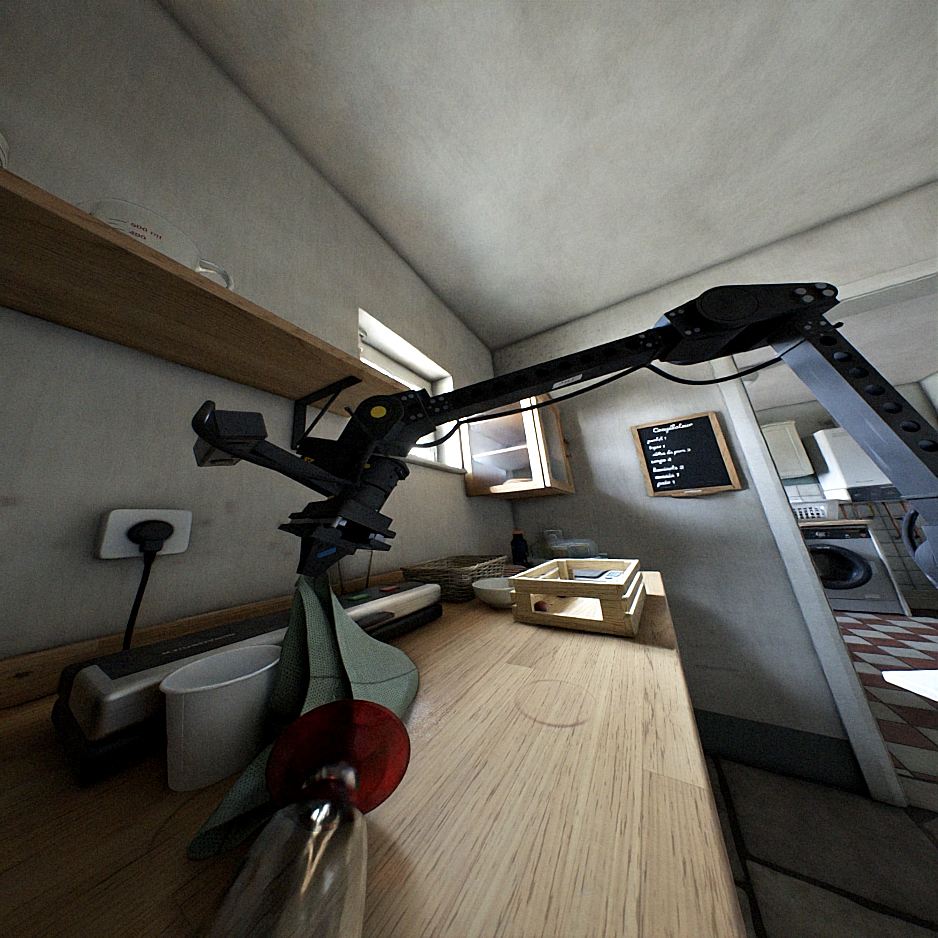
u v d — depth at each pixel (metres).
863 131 0.847
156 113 0.535
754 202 1.026
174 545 0.406
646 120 0.797
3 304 0.346
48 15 0.441
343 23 0.617
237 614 0.461
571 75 0.708
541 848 0.139
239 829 0.155
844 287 1.046
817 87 0.753
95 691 0.206
